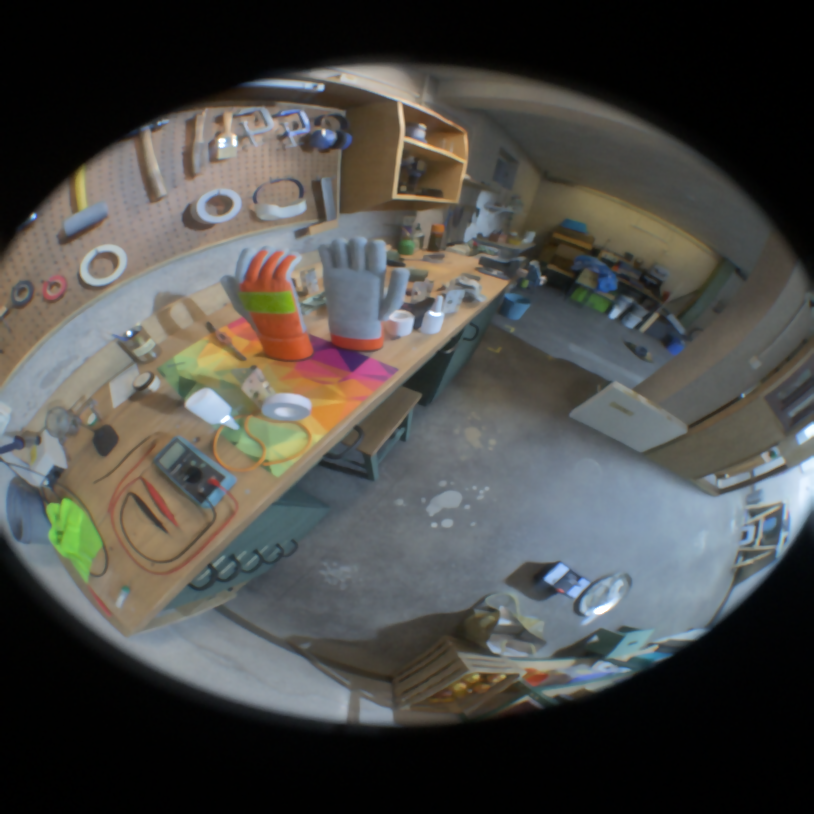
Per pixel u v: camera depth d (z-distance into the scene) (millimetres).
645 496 1073
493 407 1502
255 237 524
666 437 1076
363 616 644
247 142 177
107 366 371
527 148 891
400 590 764
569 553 872
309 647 447
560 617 569
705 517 837
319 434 367
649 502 1038
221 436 345
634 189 880
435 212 1091
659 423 1055
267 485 304
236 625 427
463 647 438
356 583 776
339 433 383
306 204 525
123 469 266
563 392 1646
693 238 1193
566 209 2213
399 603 711
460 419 1425
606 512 1026
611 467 1236
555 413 1507
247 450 335
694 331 2401
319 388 426
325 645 475
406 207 880
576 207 2084
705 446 863
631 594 563
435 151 426
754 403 462
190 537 224
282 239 605
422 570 844
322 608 655
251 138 158
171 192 198
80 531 138
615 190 1230
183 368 434
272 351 441
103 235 155
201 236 377
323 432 370
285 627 530
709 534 698
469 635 480
